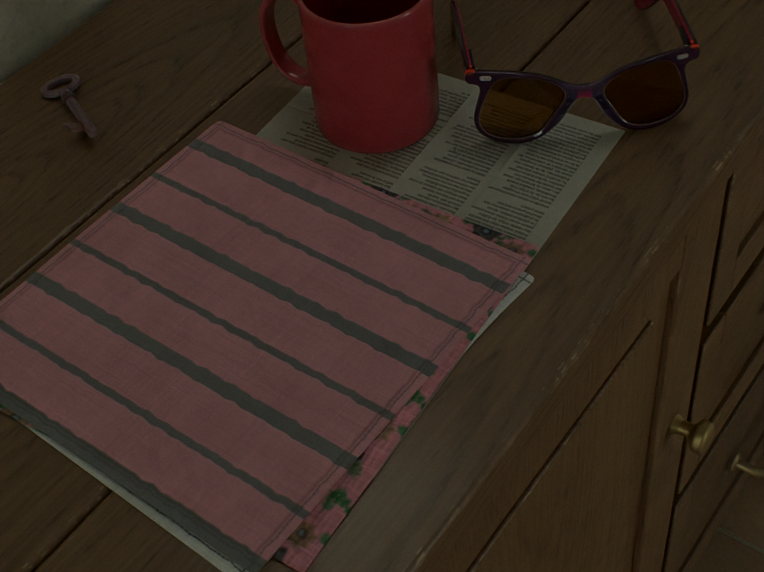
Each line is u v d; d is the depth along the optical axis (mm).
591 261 691
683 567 1318
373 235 715
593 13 851
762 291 1098
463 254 698
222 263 710
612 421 828
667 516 1107
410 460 609
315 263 703
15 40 869
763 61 800
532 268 691
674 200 719
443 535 583
